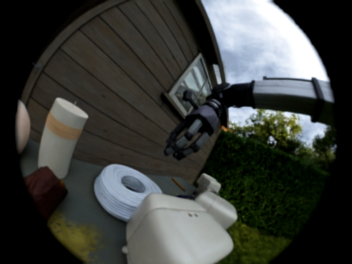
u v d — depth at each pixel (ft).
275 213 3.482
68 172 0.413
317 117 0.217
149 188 0.727
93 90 1.084
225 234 0.177
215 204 0.426
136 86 1.607
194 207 0.296
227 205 0.454
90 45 0.743
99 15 0.525
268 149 5.909
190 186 1.941
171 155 3.188
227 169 7.426
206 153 6.207
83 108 1.052
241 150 7.306
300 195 2.707
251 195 5.469
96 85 1.091
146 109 1.950
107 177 0.508
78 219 0.211
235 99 0.781
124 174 0.704
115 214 0.370
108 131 1.484
